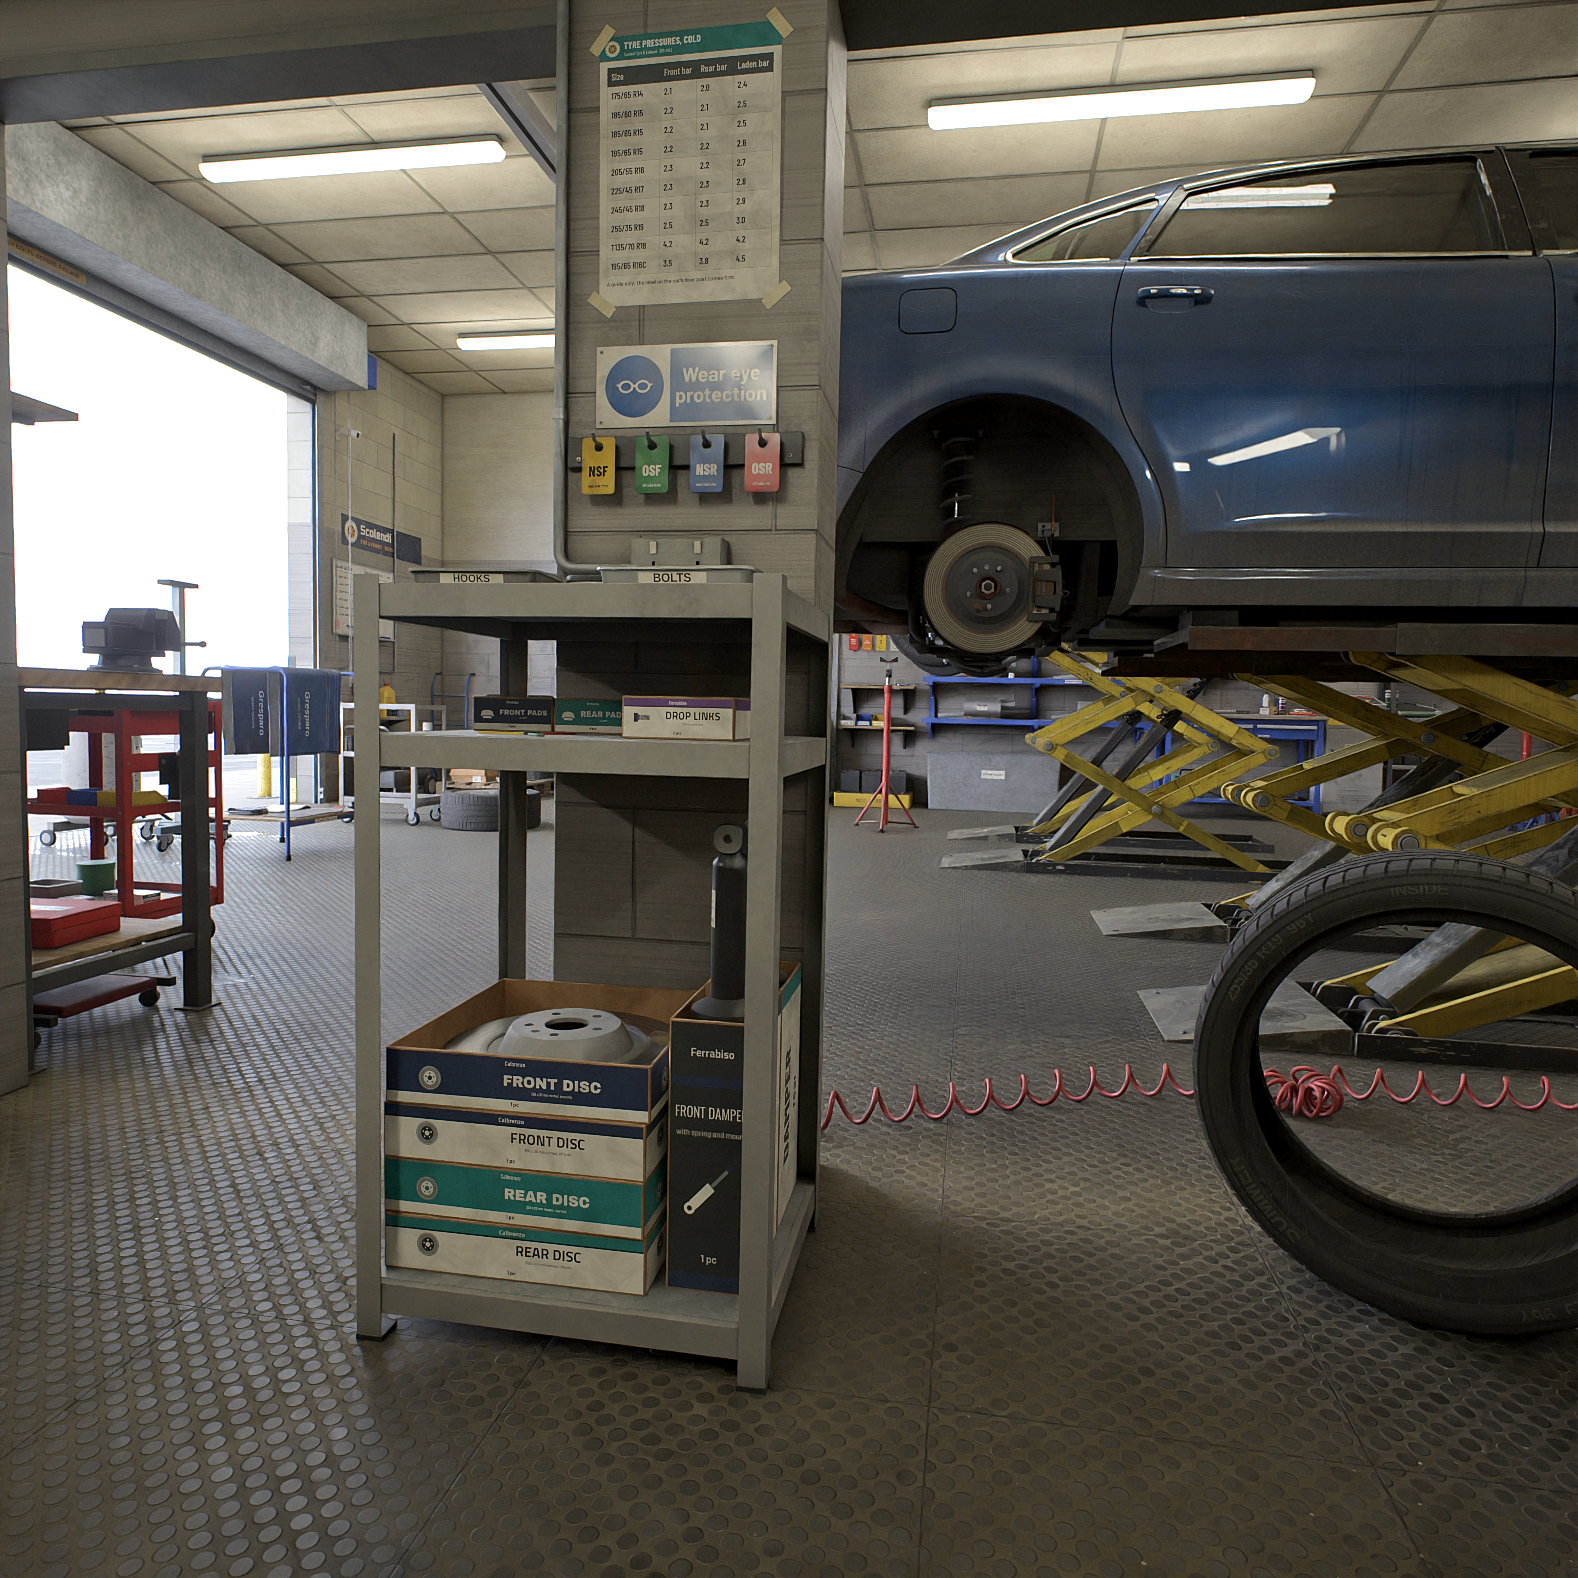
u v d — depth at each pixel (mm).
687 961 1738
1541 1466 1188
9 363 2144
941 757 9257
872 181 6031
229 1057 2449
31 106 2056
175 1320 1409
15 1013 2206
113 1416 1219
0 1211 1696
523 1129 1362
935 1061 2531
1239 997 1538
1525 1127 2196
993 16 1729
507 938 1785
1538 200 2640
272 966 3294
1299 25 4586
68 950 2507
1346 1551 1060
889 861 5942
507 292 7761
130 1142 1969
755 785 1240
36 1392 1258
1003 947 3796
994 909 4538
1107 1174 1925
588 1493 1116
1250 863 5443
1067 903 4724
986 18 1735
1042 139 5548
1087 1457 1187
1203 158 5697
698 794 1718
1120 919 4280
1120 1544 1063
